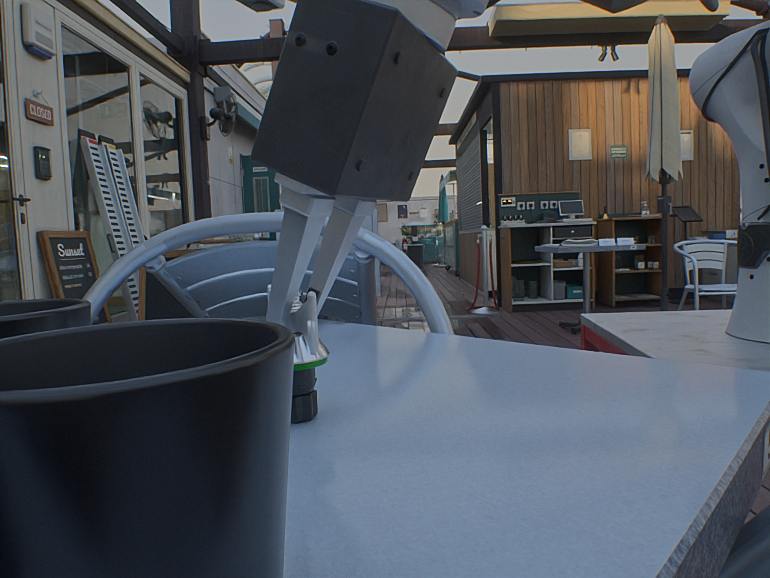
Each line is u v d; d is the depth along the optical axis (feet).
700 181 19.606
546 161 19.718
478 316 17.995
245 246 2.397
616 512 0.676
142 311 9.773
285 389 0.407
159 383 0.304
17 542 0.291
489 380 1.342
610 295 18.671
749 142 1.987
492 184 23.179
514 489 0.756
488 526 0.662
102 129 17.328
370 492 0.769
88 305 0.771
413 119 0.975
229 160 21.509
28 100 9.454
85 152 11.257
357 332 2.140
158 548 0.318
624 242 13.493
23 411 0.277
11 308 0.852
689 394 1.143
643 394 1.162
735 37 2.047
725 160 19.505
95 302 2.328
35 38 9.484
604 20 15.682
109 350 0.535
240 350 0.529
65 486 0.289
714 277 18.910
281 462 0.410
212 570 0.345
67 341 0.512
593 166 19.681
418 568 0.582
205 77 18.003
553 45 17.128
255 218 2.350
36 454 0.282
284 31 31.479
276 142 0.853
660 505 0.686
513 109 19.582
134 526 0.308
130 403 0.296
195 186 17.507
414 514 0.700
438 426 1.030
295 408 1.068
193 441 0.323
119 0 12.853
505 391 1.241
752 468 0.896
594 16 15.506
